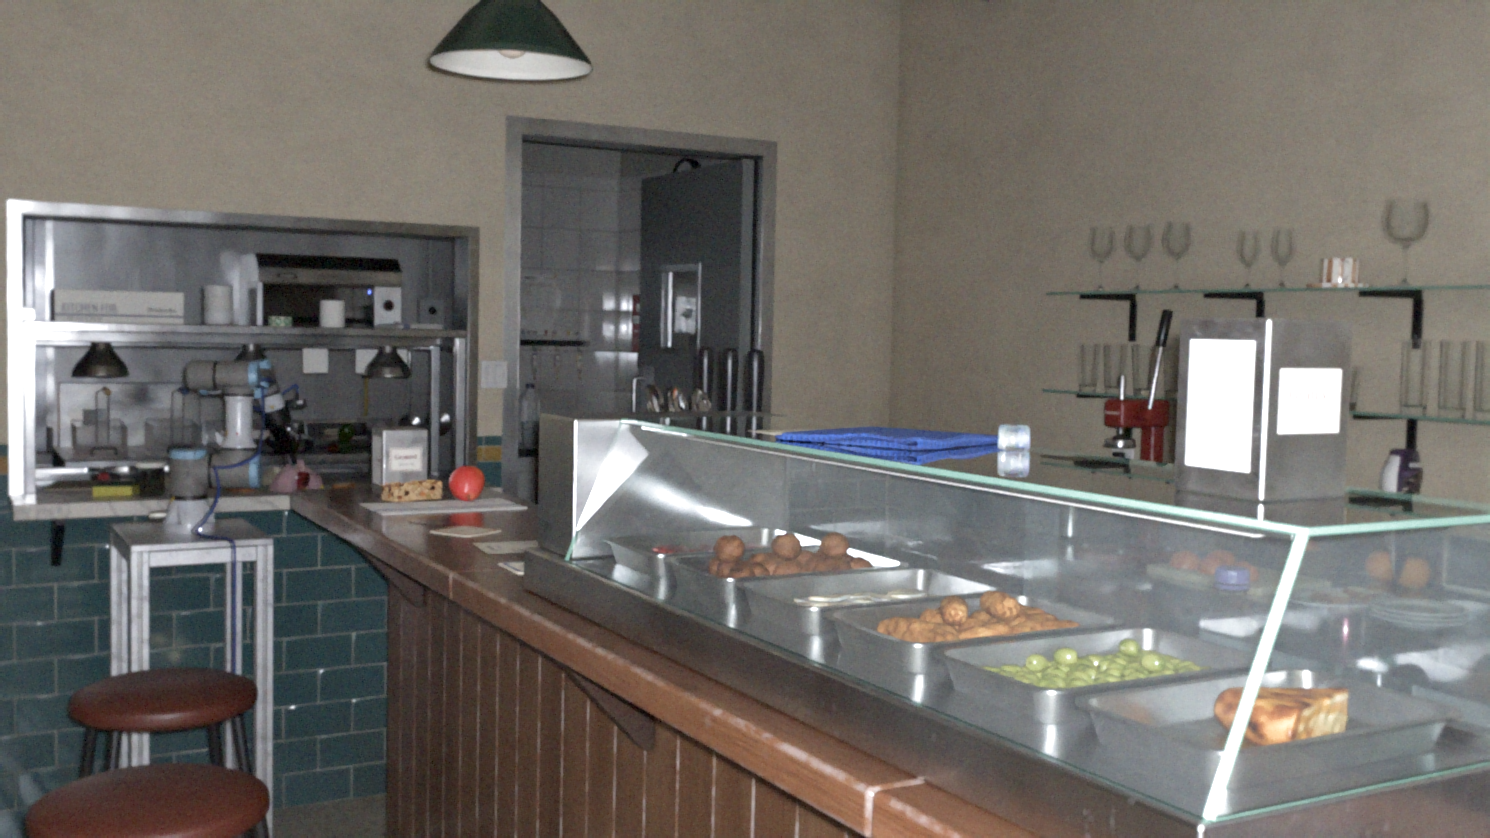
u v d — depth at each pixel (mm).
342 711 4316
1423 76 3329
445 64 2520
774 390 4984
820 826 1639
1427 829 1044
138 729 2545
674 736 1967
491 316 4466
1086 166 4313
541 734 2408
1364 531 989
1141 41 4111
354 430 6211
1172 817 951
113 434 6053
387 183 4281
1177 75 3992
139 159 3944
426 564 2252
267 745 3565
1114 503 1118
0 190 3783
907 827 1127
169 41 3962
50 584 3904
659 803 2010
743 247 4943
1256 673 952
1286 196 3672
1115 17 4201
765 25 4876
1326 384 1128
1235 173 3816
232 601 3470
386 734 4387
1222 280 3858
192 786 2114
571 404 7238
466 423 4452
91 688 2654
